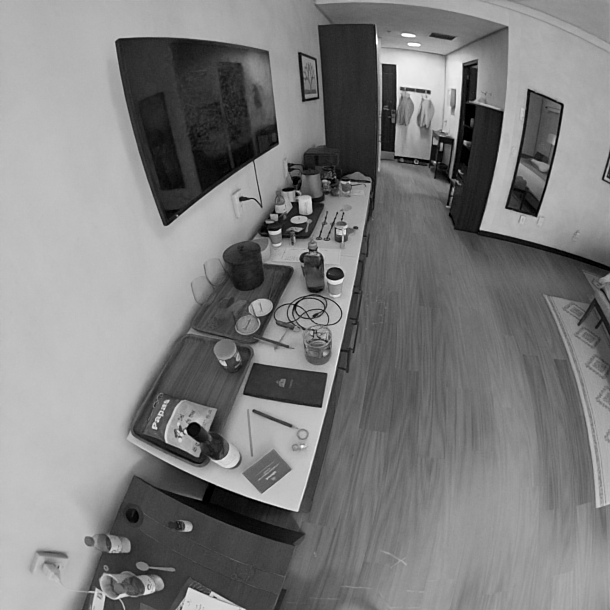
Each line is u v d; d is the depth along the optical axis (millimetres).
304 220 1432
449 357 1710
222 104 771
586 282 2098
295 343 866
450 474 1153
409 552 880
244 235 1305
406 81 3942
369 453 1323
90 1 190
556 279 2180
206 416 669
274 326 924
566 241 2348
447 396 1505
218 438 502
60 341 447
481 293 2127
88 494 465
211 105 717
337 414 1516
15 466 268
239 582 420
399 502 1097
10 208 274
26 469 295
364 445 1361
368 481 1208
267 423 678
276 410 704
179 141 637
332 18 1940
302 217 1454
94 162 453
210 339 869
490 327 1848
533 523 770
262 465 558
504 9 897
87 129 396
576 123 1359
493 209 2549
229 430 666
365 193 1704
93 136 421
